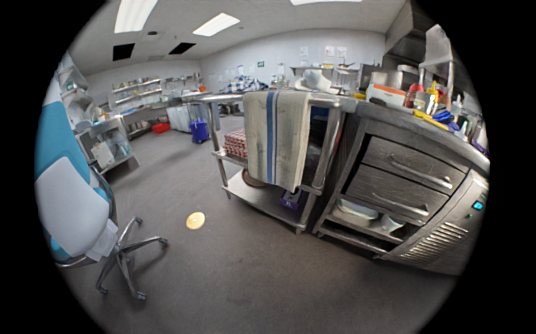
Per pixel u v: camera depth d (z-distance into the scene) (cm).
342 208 51.1
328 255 66.0
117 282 38.2
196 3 97.6
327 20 152.6
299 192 83.3
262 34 255.7
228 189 97.3
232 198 111.2
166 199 108.0
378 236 42.1
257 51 307.6
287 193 83.1
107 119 100.1
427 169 21.2
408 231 35.3
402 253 36.3
